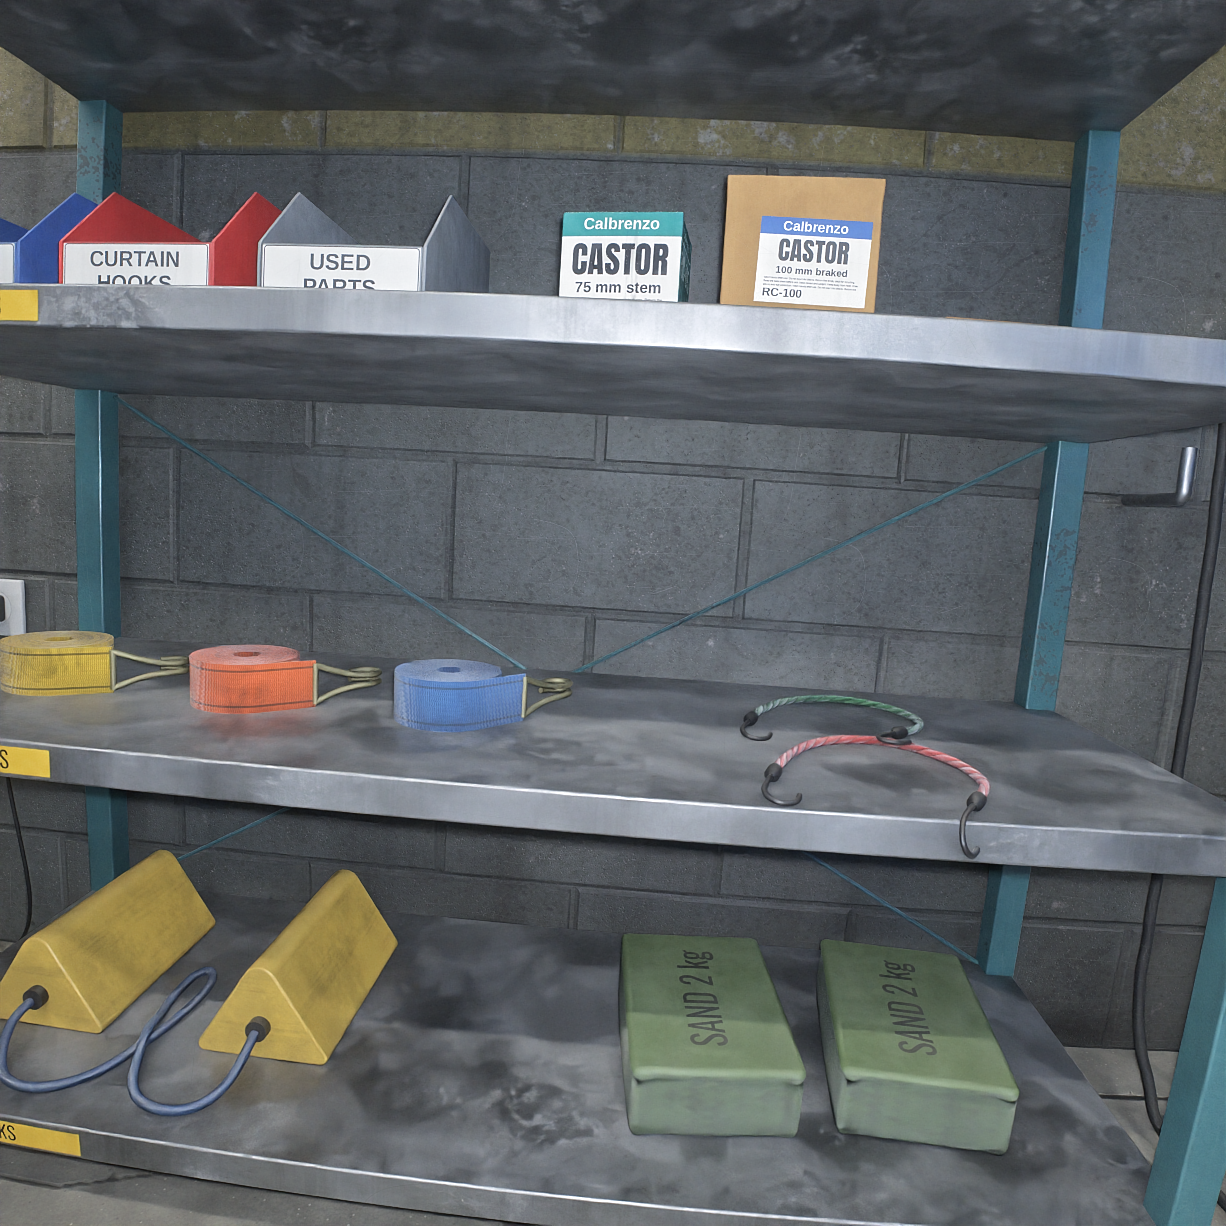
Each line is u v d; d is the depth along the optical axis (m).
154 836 1.172
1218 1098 0.632
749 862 1.120
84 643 0.830
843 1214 0.677
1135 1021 0.978
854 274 0.695
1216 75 0.948
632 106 0.966
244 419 1.084
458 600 1.100
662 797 0.633
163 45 0.860
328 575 1.105
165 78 0.936
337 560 1.101
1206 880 1.083
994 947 1.067
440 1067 0.837
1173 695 1.055
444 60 0.881
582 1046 0.887
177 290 0.600
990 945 1.068
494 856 1.144
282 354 0.700
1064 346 0.566
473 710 0.780
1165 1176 0.664
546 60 0.871
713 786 0.665
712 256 1.018
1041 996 1.121
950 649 1.065
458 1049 0.868
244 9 0.790
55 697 0.796
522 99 0.964
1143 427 0.800
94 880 1.139
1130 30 0.727
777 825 0.626
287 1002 0.816
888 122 0.959
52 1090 0.747
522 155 1.019
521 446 1.065
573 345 0.593
